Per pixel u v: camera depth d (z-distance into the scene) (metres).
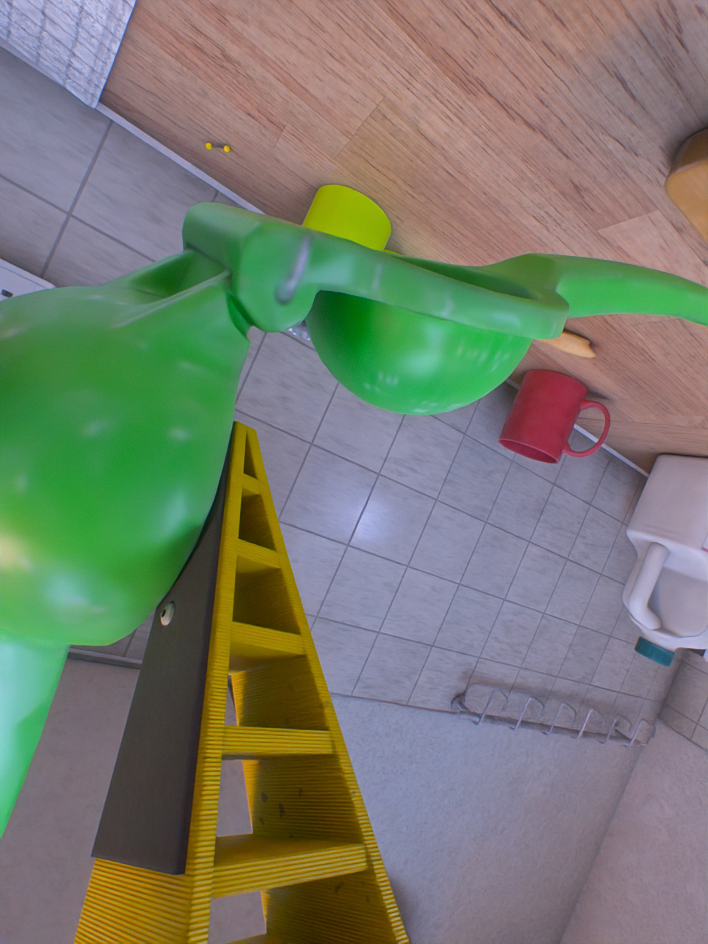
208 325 0.065
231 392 0.068
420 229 0.390
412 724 0.707
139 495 0.058
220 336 0.066
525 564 0.740
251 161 0.397
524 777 0.848
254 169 0.407
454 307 0.074
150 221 0.442
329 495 0.572
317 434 0.552
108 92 0.386
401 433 0.601
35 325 0.059
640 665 0.932
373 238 0.388
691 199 0.226
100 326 0.061
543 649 0.795
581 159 0.257
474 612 0.710
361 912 0.054
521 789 0.850
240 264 0.063
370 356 0.086
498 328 0.077
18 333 0.058
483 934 0.877
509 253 0.370
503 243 0.361
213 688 0.051
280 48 0.270
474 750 0.777
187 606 0.060
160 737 0.052
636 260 0.316
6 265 0.373
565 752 0.889
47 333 0.058
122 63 0.342
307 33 0.253
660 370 0.450
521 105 0.241
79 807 0.328
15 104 0.386
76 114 0.404
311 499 0.563
